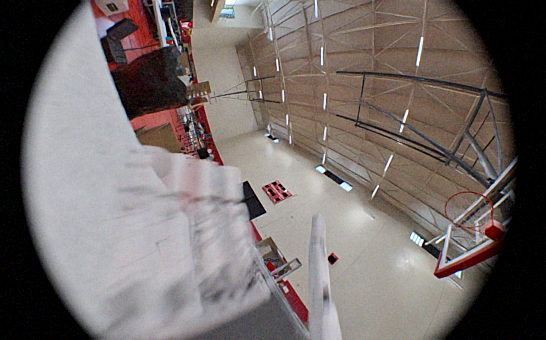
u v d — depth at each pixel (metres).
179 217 0.058
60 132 0.113
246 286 0.055
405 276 4.812
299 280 6.328
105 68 0.252
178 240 0.050
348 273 6.097
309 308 4.935
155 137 0.748
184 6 2.490
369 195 10.868
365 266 6.155
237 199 0.092
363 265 6.242
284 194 12.268
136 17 1.454
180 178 0.070
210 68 17.864
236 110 23.840
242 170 16.296
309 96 12.901
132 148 0.396
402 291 4.233
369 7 4.087
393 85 5.765
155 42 2.891
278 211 10.919
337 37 6.909
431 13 2.163
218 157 19.527
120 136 0.330
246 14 10.368
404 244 6.426
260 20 11.356
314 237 0.112
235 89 21.727
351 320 3.967
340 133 11.962
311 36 8.500
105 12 0.600
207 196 0.077
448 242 0.962
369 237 7.679
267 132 26.261
